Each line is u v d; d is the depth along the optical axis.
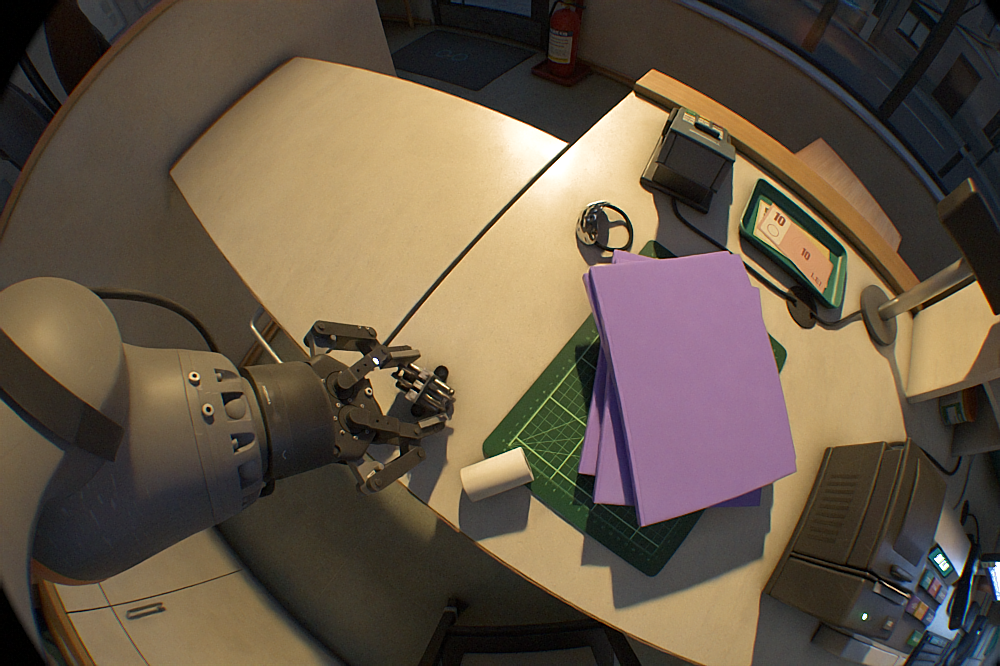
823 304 0.359
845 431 0.315
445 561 0.937
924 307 0.349
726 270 0.311
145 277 0.554
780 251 0.381
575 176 0.412
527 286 0.367
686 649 0.251
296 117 0.472
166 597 0.424
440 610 0.885
